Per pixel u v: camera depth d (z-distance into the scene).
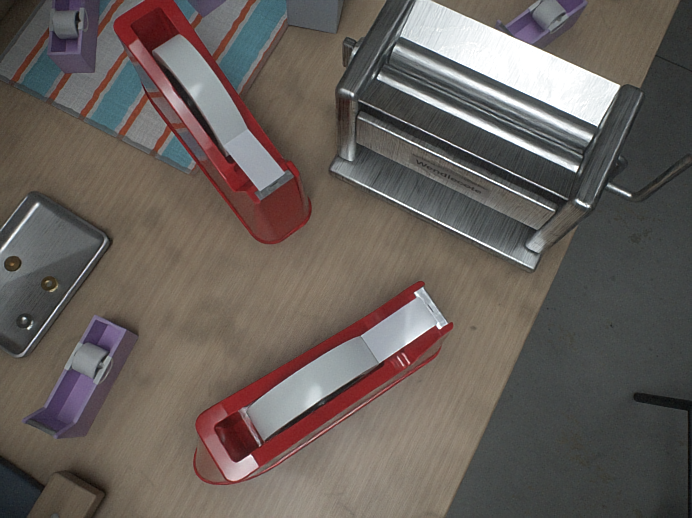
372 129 0.501
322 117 0.613
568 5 0.623
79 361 0.513
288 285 0.572
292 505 0.527
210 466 0.456
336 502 0.527
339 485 0.531
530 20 0.623
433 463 0.535
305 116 0.613
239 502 0.527
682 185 1.552
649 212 1.535
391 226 0.586
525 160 0.471
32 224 0.583
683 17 1.666
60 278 0.570
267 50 0.629
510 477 1.386
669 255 1.508
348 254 0.580
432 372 0.553
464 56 0.496
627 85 0.473
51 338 0.561
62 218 0.584
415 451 0.537
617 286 1.490
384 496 0.528
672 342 1.458
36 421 0.492
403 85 0.491
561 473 1.388
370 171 0.586
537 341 1.458
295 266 0.577
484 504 1.372
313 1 0.591
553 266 0.577
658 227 1.525
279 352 0.558
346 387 0.499
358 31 0.636
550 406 1.423
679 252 1.510
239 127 0.505
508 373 0.553
